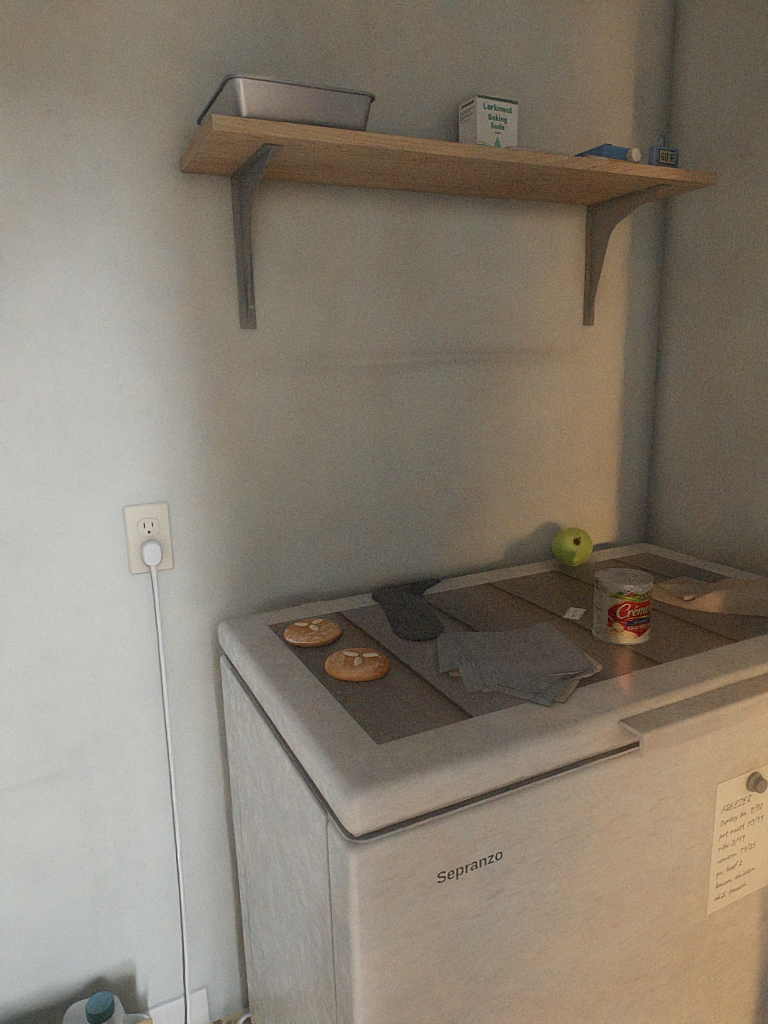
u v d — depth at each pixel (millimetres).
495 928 792
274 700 880
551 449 1486
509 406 1420
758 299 1333
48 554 1096
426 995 765
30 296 1022
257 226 1143
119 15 1006
